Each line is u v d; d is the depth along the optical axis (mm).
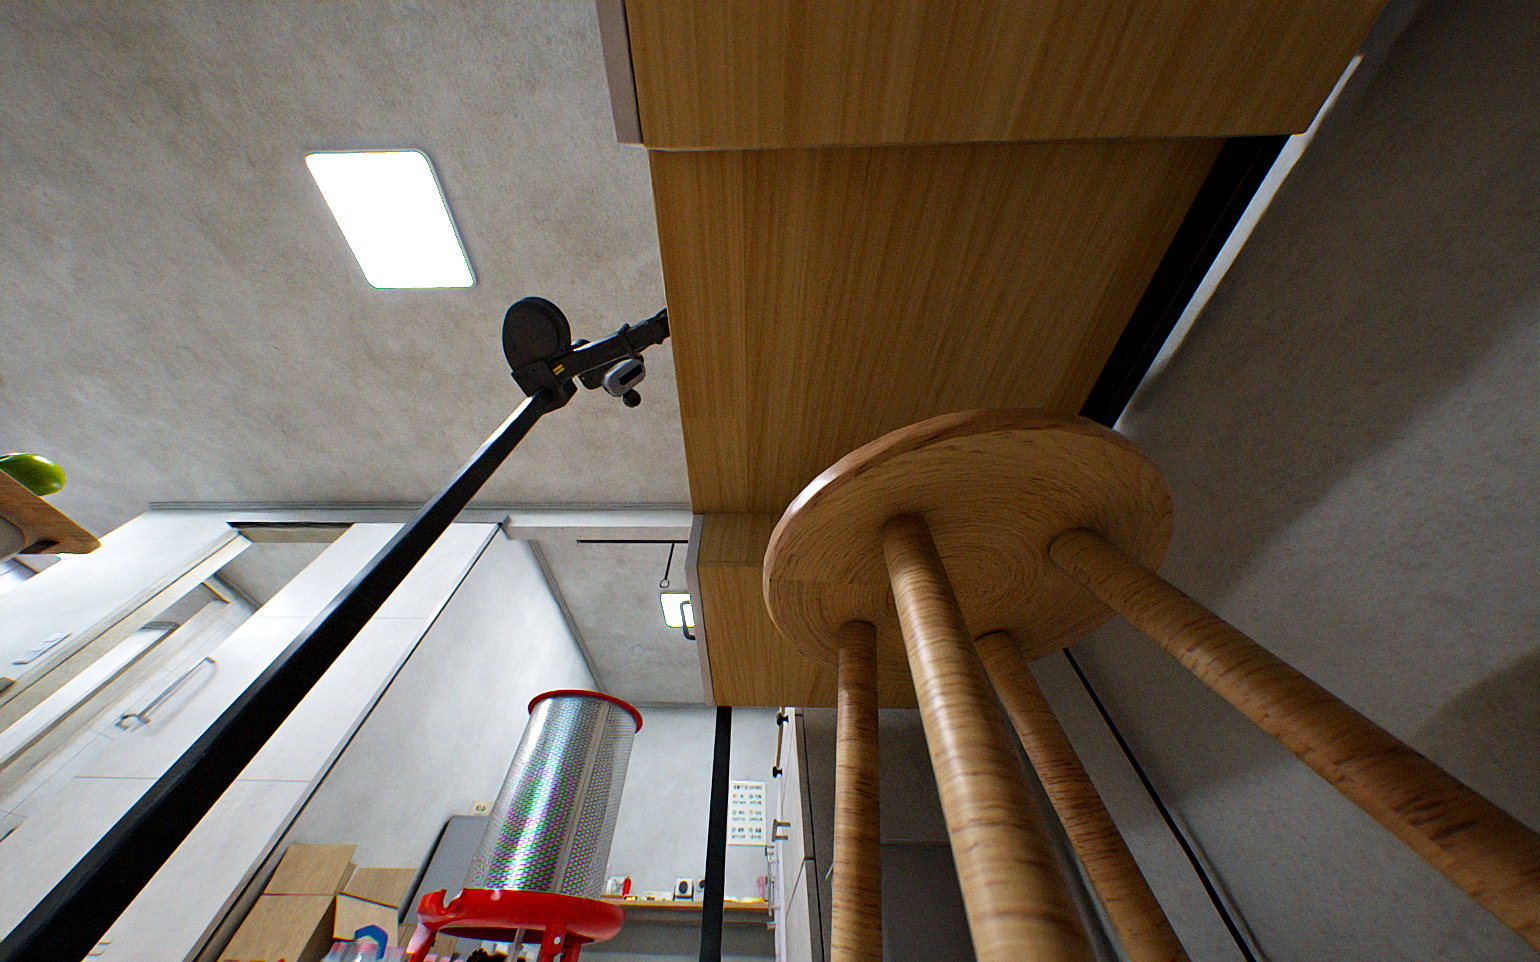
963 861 126
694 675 4193
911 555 241
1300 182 386
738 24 264
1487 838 138
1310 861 379
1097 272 451
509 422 845
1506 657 280
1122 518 278
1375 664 339
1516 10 276
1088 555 267
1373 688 340
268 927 1294
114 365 2246
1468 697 295
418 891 1970
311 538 2707
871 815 265
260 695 412
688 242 441
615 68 278
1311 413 378
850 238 436
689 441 596
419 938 992
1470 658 294
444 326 2080
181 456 2617
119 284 1988
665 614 3499
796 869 887
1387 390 333
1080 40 265
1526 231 273
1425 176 314
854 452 271
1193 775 480
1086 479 258
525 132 1611
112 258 1918
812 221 427
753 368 526
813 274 458
